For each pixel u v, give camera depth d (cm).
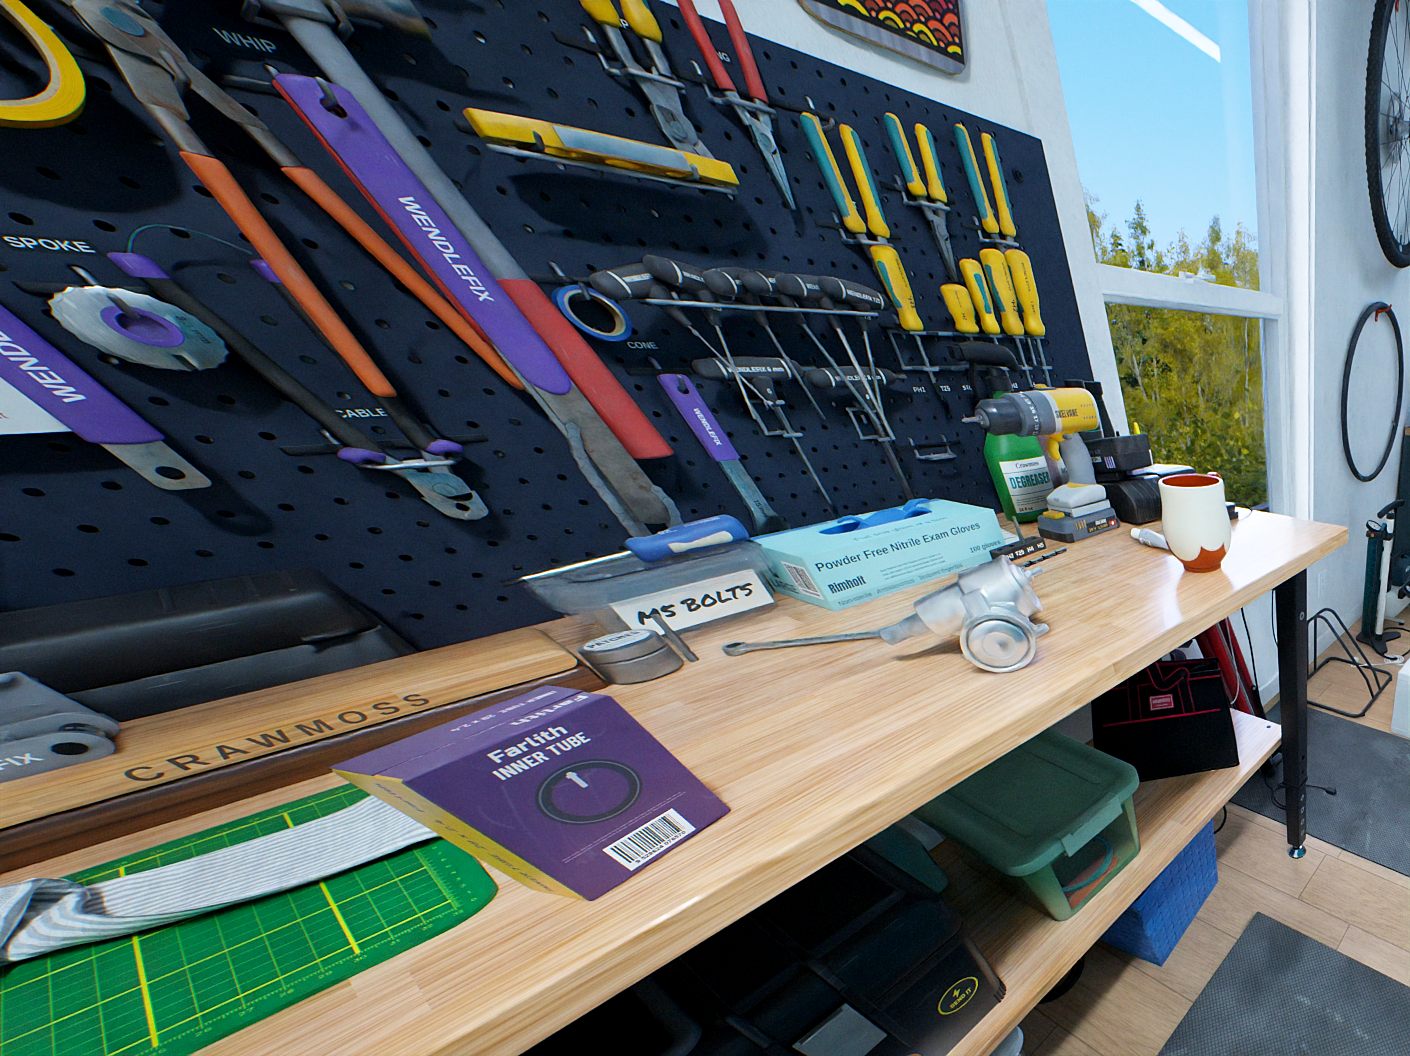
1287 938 130.6
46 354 33.4
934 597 48.0
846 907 54.7
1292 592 98.6
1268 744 122.3
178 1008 23.8
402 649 43.1
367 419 44.3
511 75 45.3
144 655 35.2
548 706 27.7
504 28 44.4
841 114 62.8
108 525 37.6
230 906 27.9
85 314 34.4
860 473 74.6
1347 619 271.1
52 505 36.0
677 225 55.0
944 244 73.5
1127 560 76.7
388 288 43.5
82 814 30.4
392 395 42.9
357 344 41.2
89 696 34.2
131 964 25.3
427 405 46.3
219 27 36.2
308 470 44.1
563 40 46.7
